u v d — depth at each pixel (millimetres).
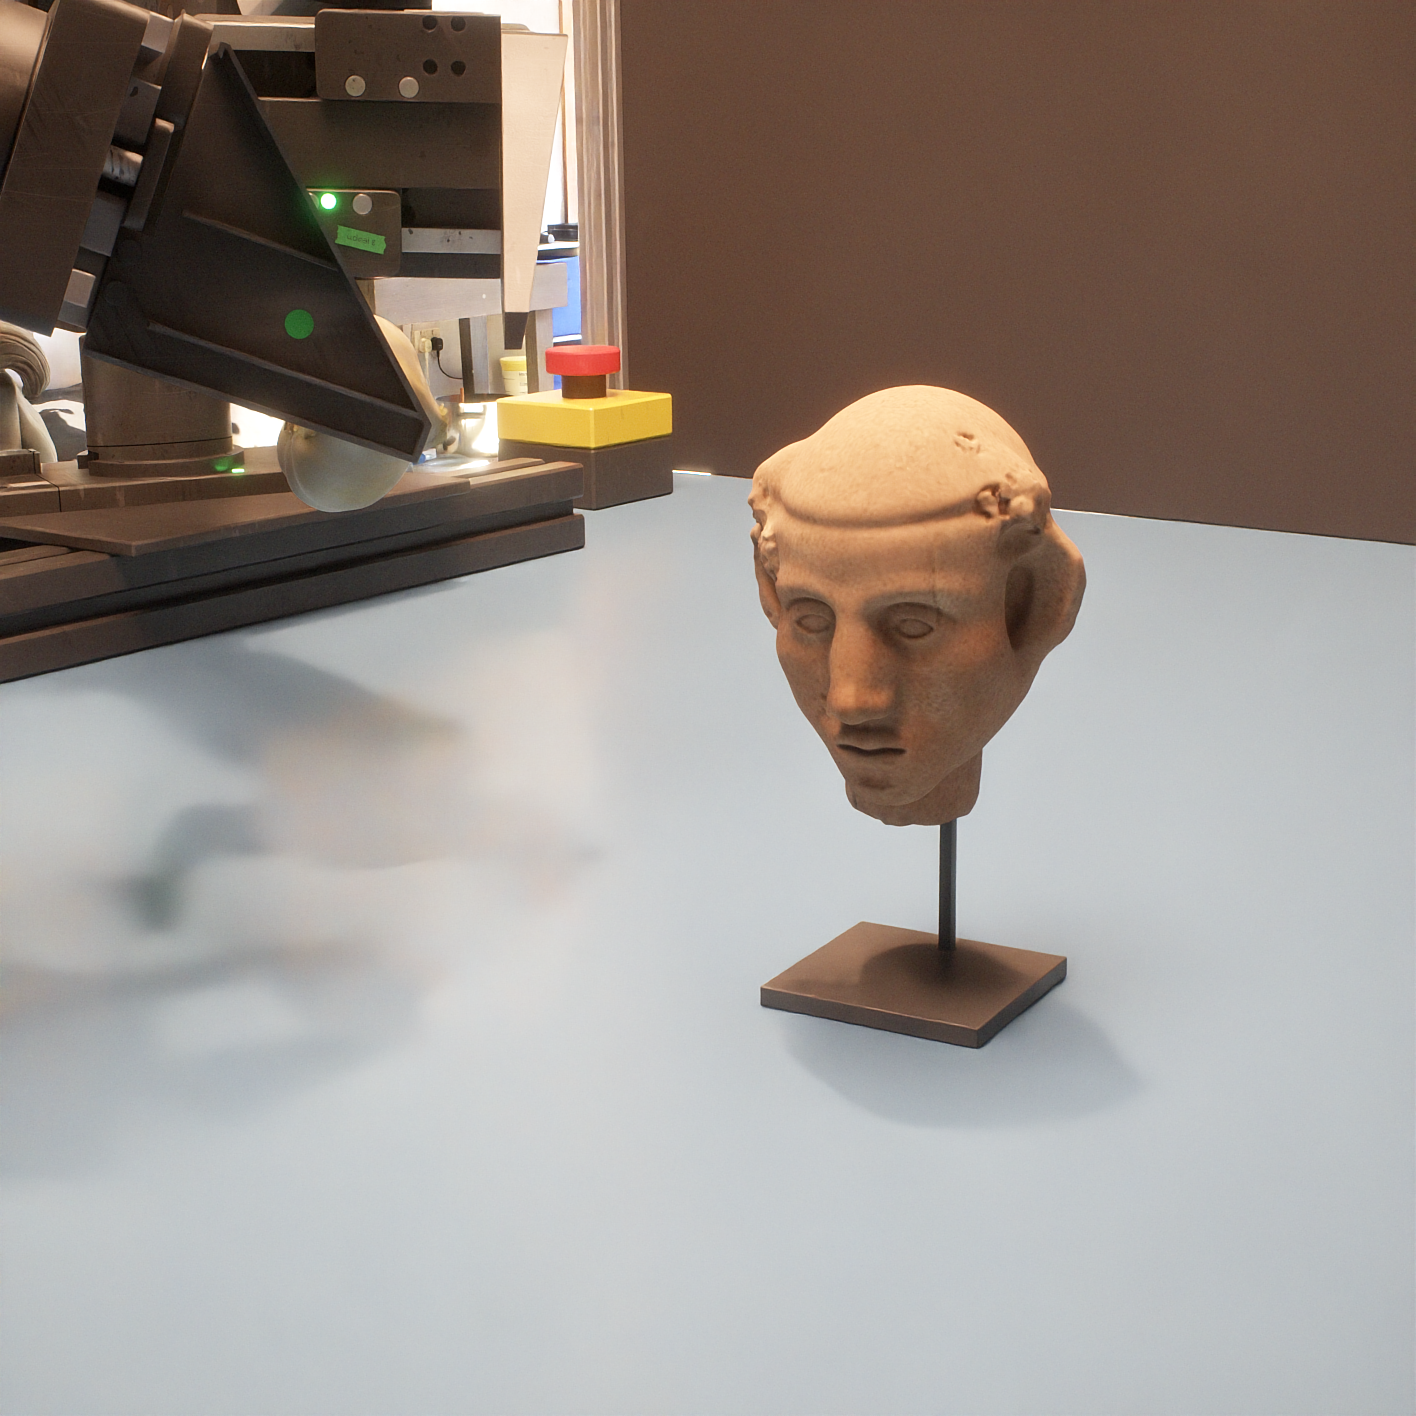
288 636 947
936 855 660
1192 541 1126
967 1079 508
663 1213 448
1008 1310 410
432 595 1024
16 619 882
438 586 1043
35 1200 457
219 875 651
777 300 1298
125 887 642
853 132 1247
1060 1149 473
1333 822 685
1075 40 1159
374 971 576
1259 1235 436
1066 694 838
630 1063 519
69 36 495
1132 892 627
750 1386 387
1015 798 713
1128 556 1091
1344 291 1103
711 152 1305
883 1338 402
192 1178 465
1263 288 1127
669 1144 478
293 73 679
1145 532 1151
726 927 604
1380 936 591
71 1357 399
